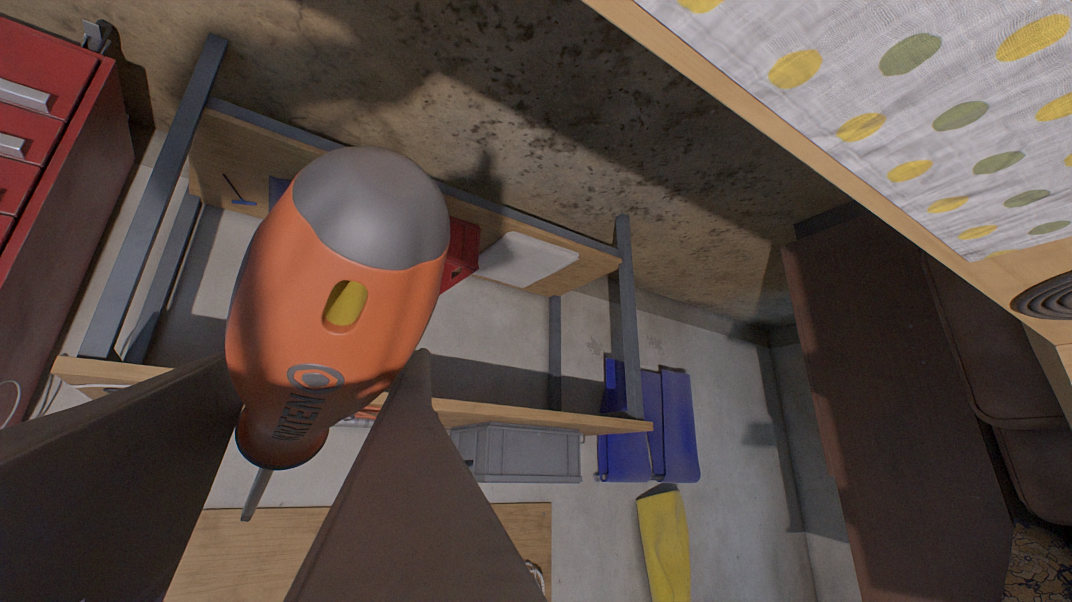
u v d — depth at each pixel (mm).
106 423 66
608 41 1123
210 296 1391
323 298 52
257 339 59
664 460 2189
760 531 2537
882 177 244
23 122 898
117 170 1249
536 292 2099
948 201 264
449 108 1341
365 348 59
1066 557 1098
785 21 162
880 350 1526
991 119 204
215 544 1213
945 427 1347
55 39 985
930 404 1388
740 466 2613
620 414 1614
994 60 175
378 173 51
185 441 80
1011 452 1178
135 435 70
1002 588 1183
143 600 72
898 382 1465
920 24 162
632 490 2104
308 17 1079
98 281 1252
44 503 57
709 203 1779
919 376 1425
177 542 79
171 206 1405
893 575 1366
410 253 53
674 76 1217
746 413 2807
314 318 54
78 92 965
